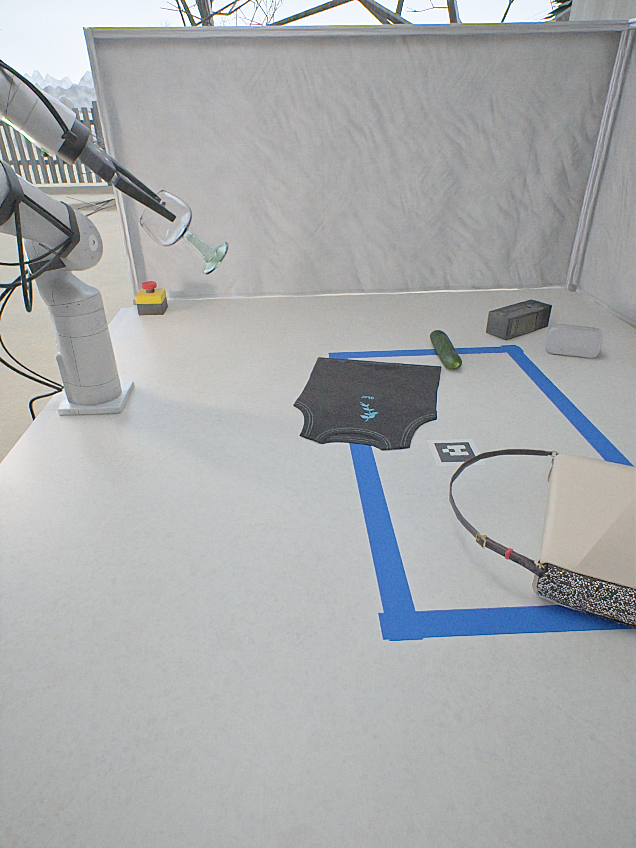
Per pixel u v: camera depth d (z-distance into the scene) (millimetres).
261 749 490
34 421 1013
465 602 629
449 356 1153
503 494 801
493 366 1186
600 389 1085
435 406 1029
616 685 539
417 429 963
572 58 1383
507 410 1017
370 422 980
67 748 494
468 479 834
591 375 1140
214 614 620
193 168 1456
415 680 546
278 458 890
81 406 1025
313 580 661
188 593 647
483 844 426
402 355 1244
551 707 520
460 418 994
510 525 742
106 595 646
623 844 426
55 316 946
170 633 598
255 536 730
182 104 1382
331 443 927
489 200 1538
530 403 1039
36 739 501
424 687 539
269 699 531
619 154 1418
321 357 1234
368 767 476
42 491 823
